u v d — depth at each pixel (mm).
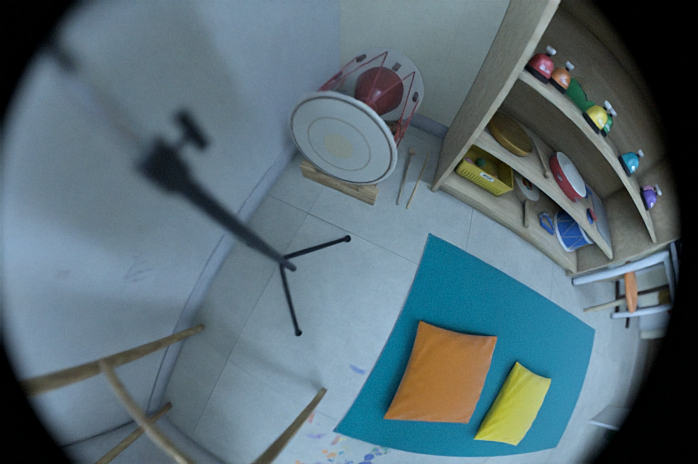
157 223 330
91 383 148
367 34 520
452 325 526
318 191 715
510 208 589
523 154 394
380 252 628
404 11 376
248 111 440
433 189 688
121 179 214
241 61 321
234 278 609
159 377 405
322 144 531
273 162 674
